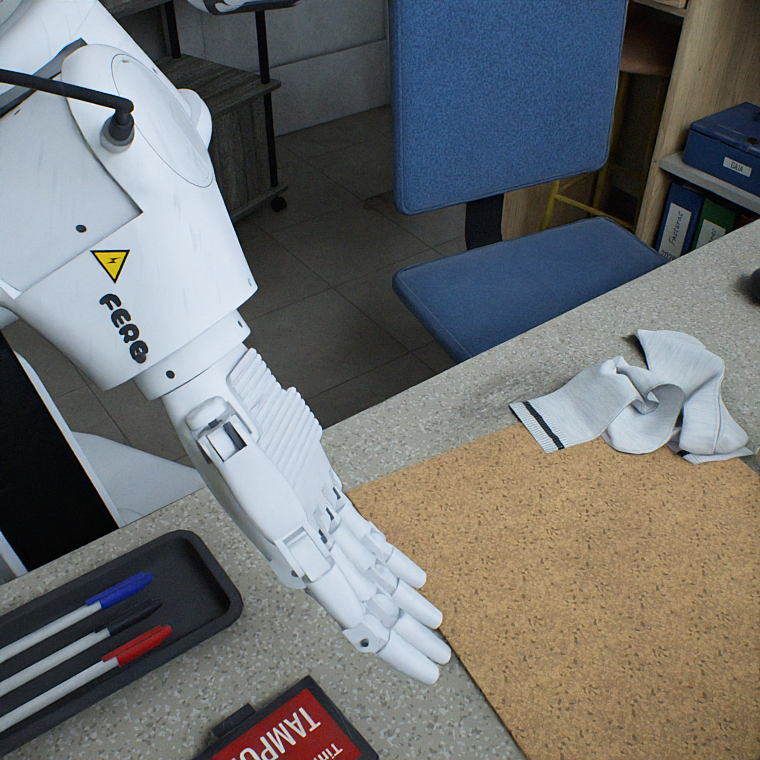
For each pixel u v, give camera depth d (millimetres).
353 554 405
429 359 1999
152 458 1223
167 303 330
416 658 377
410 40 1245
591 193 2464
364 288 2223
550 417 750
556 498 682
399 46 1248
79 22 349
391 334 2073
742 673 565
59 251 331
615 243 1506
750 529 659
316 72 2865
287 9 2694
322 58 2850
